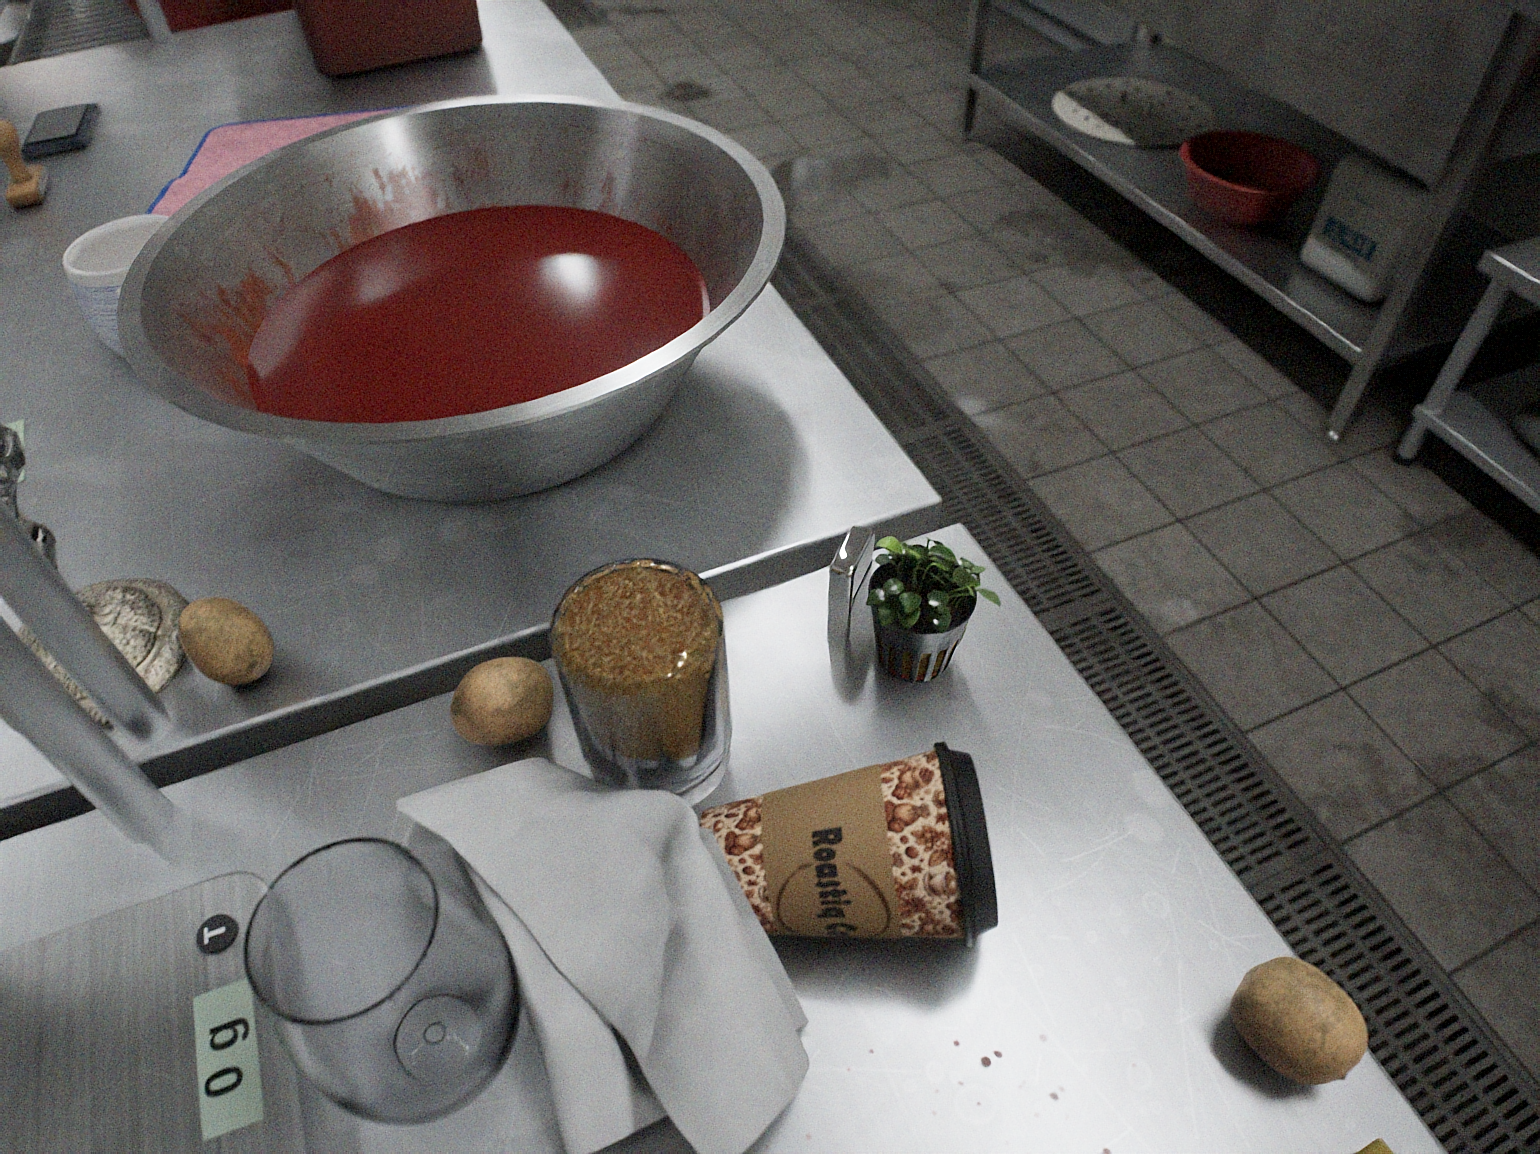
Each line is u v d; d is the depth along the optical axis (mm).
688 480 635
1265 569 1711
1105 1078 394
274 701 525
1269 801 1416
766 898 397
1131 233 2474
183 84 1101
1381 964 1251
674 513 615
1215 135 2193
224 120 1028
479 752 502
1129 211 2549
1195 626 1630
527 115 743
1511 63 1387
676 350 521
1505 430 1755
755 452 652
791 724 511
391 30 1072
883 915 390
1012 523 1797
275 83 1091
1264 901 1380
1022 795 481
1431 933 1275
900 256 2410
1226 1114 383
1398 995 1223
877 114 2958
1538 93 1481
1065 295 2288
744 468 641
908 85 3101
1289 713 1514
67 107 1035
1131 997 415
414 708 521
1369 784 1427
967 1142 379
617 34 3443
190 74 1121
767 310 761
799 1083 359
